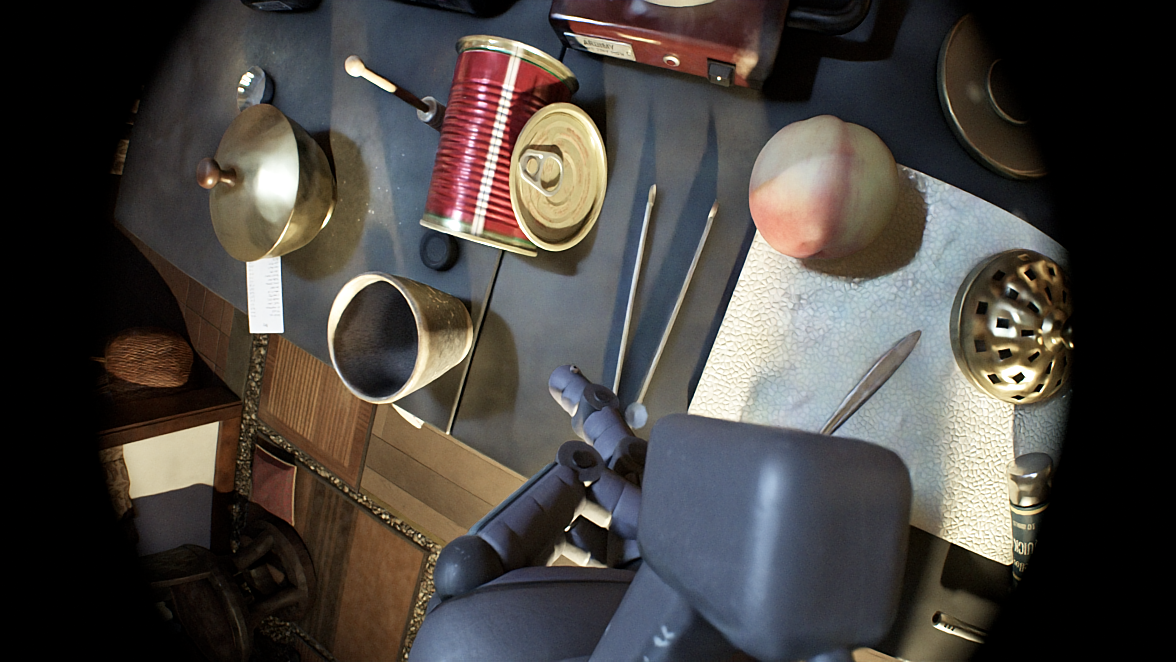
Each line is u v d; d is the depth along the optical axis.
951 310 0.259
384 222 0.389
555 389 0.137
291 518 1.642
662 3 0.255
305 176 0.336
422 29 0.366
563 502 0.088
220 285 0.466
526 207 0.282
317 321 0.421
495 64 0.256
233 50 0.445
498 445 0.369
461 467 1.434
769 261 0.294
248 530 1.680
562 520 0.087
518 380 0.359
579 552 0.101
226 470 1.758
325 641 1.707
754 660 0.483
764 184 0.234
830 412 0.288
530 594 0.066
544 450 0.357
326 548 1.650
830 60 0.276
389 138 0.382
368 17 0.383
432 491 1.475
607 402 0.131
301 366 1.617
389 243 0.389
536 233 0.295
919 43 0.256
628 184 0.323
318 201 0.356
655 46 0.267
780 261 0.292
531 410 0.358
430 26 0.363
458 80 0.269
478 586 0.069
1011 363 0.219
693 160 0.308
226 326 1.756
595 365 0.339
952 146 0.256
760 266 0.296
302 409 1.631
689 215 0.311
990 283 0.231
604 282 0.333
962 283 0.256
